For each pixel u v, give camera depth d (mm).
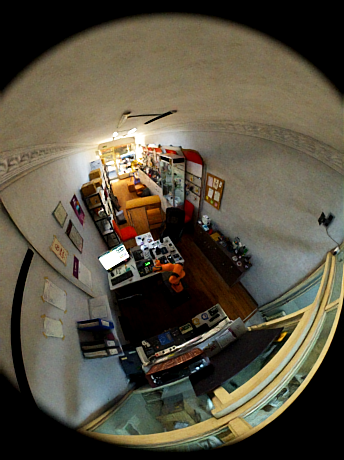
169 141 3258
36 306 420
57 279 823
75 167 2048
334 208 497
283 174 1021
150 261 2207
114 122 1084
